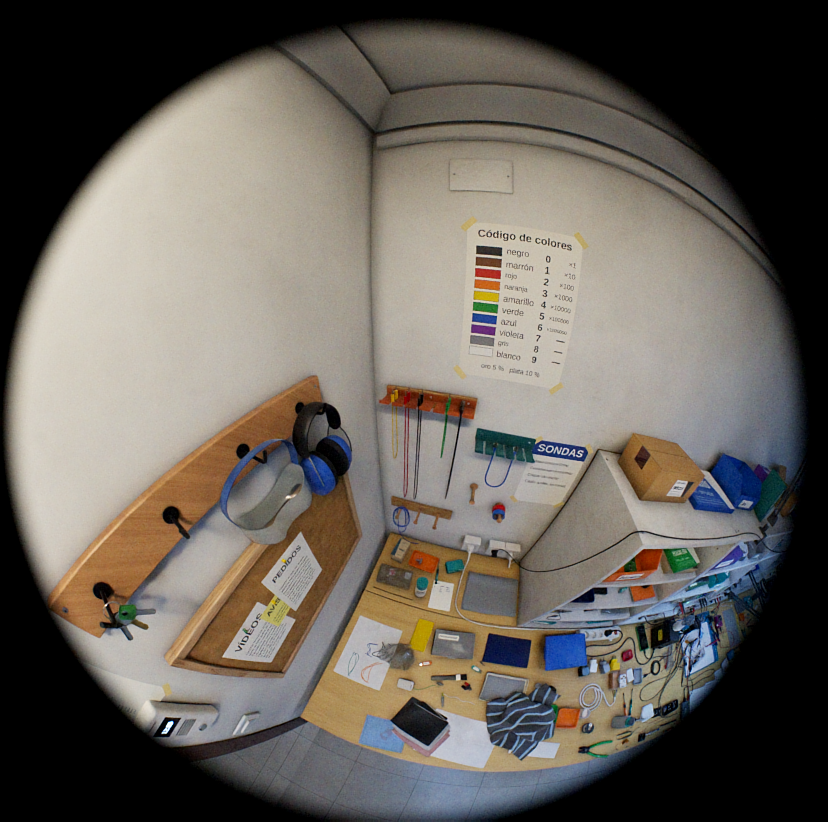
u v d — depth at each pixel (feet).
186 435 0.650
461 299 1.712
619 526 1.253
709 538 0.659
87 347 0.206
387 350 2.178
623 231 0.870
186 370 0.608
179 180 0.237
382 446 2.869
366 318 1.939
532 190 1.008
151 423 0.492
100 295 0.197
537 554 2.715
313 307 1.256
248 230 0.642
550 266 1.309
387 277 1.792
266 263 0.819
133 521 0.374
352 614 2.862
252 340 0.900
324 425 1.663
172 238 0.355
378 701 1.489
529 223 1.182
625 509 1.243
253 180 0.511
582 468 2.085
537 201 1.050
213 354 0.715
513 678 1.623
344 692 1.553
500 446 2.253
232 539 0.900
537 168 0.872
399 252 1.638
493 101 0.513
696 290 0.723
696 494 1.028
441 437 2.506
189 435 0.664
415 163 1.127
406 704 1.459
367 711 1.349
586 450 1.966
